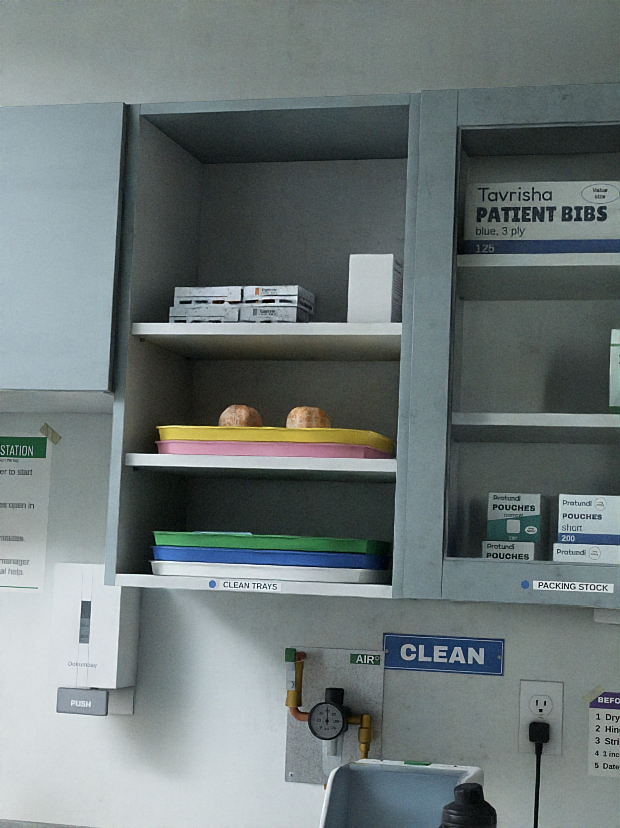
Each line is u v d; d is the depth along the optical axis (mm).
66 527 2781
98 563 2758
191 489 2707
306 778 2620
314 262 2692
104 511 2765
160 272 2570
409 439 2291
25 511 2803
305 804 2620
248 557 2378
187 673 2696
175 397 2646
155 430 2559
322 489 2647
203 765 2672
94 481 2776
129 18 2850
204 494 2700
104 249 2446
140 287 2487
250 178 2737
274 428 2384
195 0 2821
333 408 2657
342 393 2655
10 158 2504
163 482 2598
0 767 2766
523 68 2653
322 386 2666
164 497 2603
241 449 2403
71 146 2479
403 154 2645
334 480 2612
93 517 2769
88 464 2782
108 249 2444
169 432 2440
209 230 2747
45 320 2460
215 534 2384
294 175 2717
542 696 2532
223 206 2745
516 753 2540
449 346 2290
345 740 2610
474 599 2243
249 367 2702
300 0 2769
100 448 2779
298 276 2697
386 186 2673
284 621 2661
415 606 2607
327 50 2746
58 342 2450
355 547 2355
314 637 2645
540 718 2530
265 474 2525
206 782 2668
